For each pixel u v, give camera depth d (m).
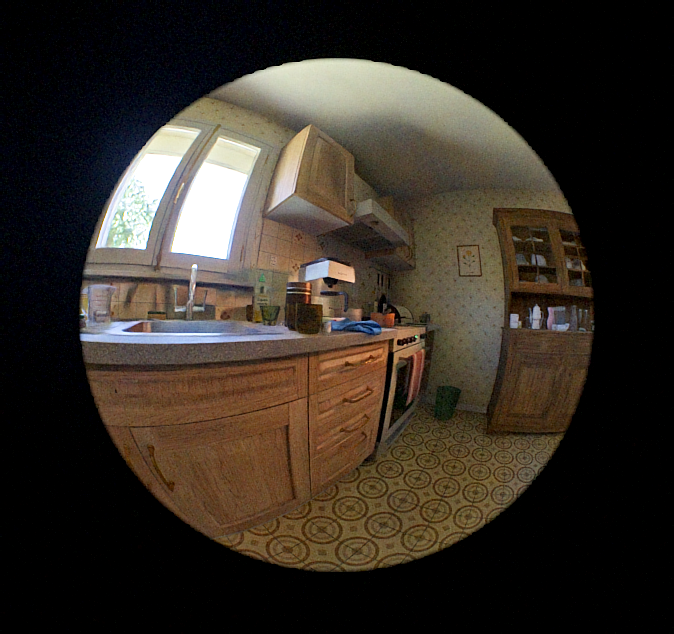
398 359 0.911
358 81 0.435
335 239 1.404
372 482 0.734
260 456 0.373
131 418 0.144
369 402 0.773
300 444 0.479
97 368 0.099
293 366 0.467
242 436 0.342
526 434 0.693
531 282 0.876
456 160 1.032
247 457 0.343
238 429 0.337
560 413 0.454
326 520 0.457
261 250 0.946
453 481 0.600
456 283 1.620
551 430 0.468
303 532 0.367
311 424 0.514
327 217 0.955
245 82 0.312
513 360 0.903
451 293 1.660
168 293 0.585
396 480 0.728
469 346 1.511
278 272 1.043
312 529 0.392
